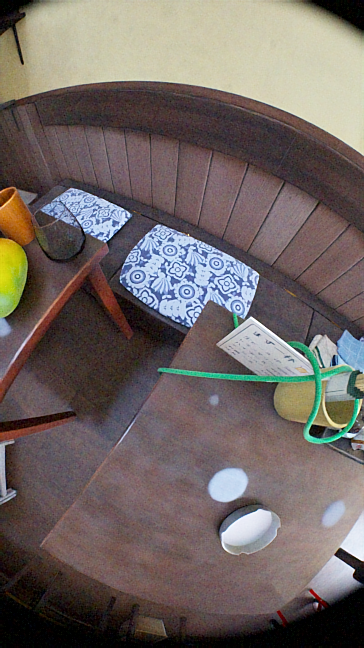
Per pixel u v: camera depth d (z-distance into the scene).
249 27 0.119
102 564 0.158
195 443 0.264
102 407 0.894
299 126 0.276
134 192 0.775
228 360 0.313
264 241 0.637
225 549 0.166
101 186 0.838
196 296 0.616
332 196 0.353
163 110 0.389
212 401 0.289
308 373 0.174
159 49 0.230
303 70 0.160
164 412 0.281
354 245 0.422
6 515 0.555
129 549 0.181
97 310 1.078
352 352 0.566
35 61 0.273
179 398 0.290
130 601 0.354
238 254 0.722
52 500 0.666
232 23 0.122
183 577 0.152
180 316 0.595
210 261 0.663
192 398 0.290
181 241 0.690
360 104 0.148
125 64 0.289
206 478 0.242
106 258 0.695
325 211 0.413
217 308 0.345
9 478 0.675
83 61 0.288
